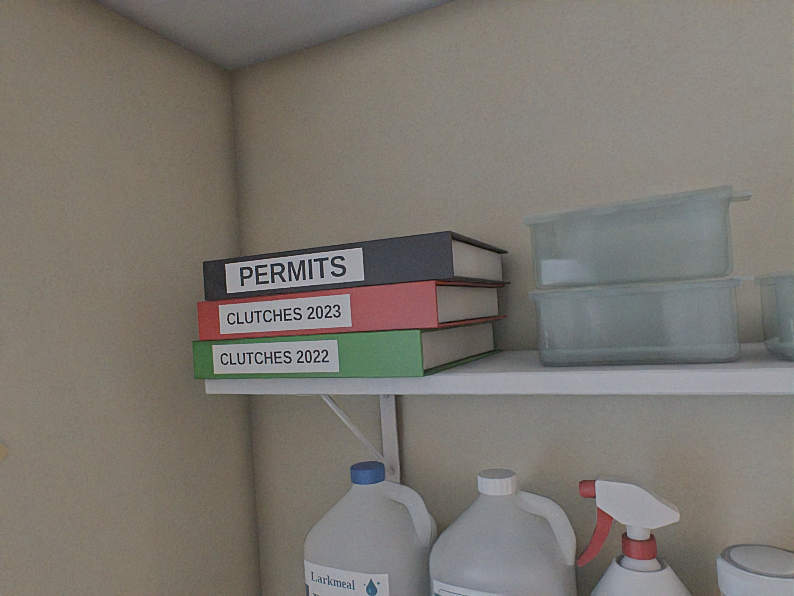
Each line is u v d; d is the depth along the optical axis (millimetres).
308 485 924
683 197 687
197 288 882
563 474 751
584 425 739
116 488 729
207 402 884
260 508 966
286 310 601
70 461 676
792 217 640
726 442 670
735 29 663
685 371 458
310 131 916
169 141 851
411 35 839
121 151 773
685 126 686
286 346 601
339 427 898
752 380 437
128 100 789
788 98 641
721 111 669
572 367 527
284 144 938
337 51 893
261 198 960
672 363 506
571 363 561
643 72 705
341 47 890
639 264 709
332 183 899
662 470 700
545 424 760
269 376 613
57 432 664
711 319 676
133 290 774
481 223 796
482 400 797
